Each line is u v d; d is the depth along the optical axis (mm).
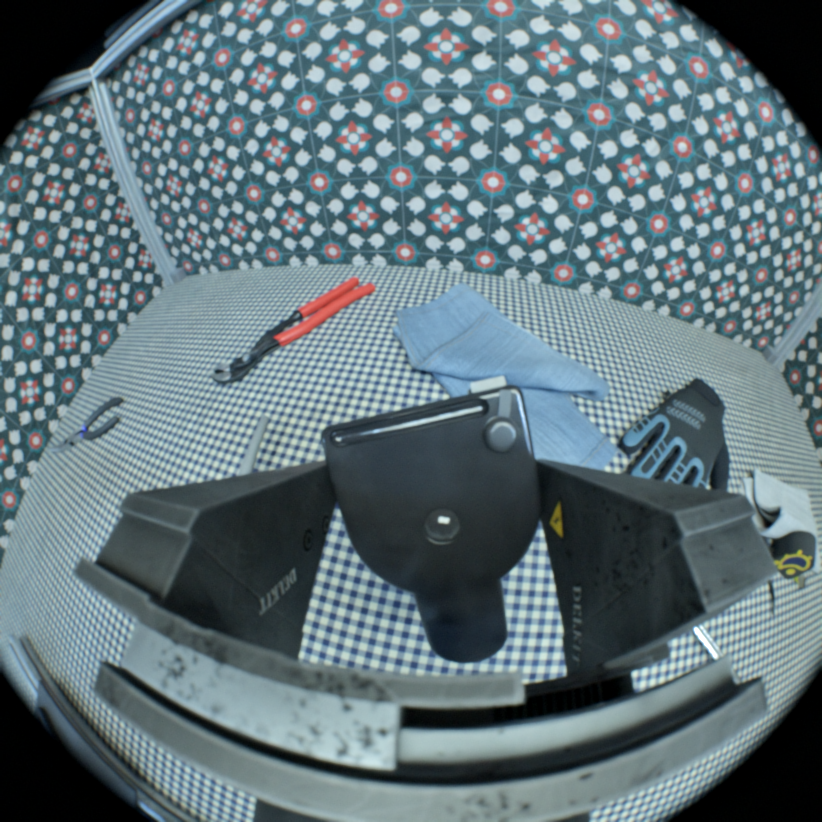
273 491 75
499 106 241
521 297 416
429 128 284
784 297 250
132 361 390
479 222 385
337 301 399
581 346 355
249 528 62
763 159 124
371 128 293
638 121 193
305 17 149
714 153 169
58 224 225
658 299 387
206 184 368
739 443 254
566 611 76
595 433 275
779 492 193
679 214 266
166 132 269
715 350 356
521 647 177
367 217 411
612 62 142
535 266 420
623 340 363
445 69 212
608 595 55
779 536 158
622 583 51
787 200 137
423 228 412
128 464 276
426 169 334
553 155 276
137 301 473
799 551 118
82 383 370
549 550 99
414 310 394
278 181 369
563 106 217
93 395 352
